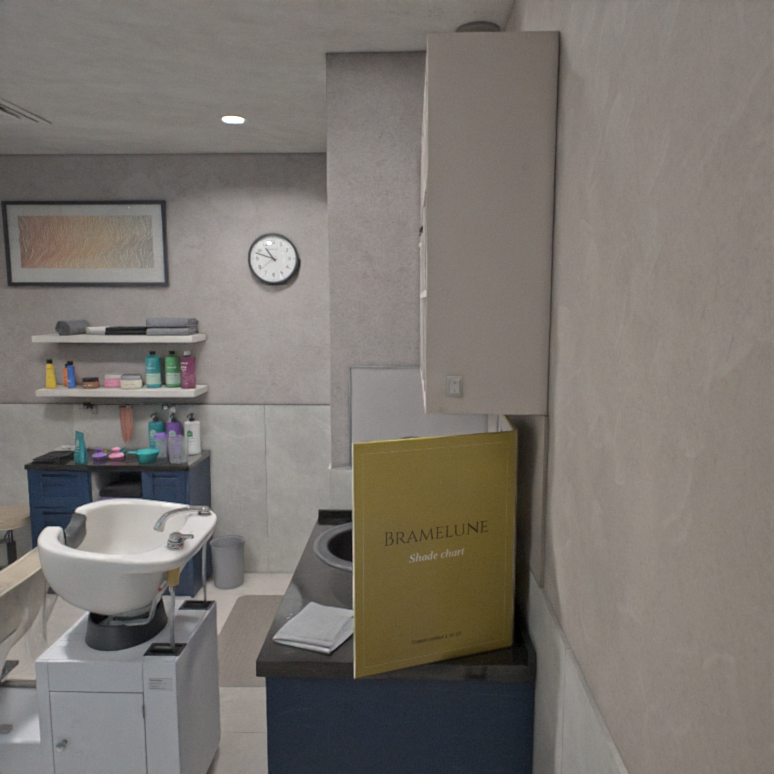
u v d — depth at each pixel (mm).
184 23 2007
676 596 708
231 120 3067
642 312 814
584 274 1087
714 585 620
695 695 662
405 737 1481
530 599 1516
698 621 654
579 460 1115
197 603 2394
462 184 1318
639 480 823
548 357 1357
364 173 2284
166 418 3957
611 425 938
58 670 2003
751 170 556
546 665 1337
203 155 3757
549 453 1357
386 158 2274
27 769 2095
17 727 2149
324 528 2308
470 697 1463
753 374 550
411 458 1370
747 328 560
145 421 3964
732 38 591
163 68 2393
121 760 2034
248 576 4012
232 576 3825
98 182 3799
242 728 2589
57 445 4003
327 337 3867
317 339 3871
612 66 942
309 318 3857
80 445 3640
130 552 2356
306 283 3831
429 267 1341
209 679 2323
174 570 2017
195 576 3720
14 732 2124
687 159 684
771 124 525
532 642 1491
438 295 1348
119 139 3437
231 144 3541
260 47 2194
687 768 681
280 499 3997
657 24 771
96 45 2182
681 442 696
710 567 628
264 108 2882
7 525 3724
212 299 3863
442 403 1377
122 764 2035
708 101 637
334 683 1470
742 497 568
